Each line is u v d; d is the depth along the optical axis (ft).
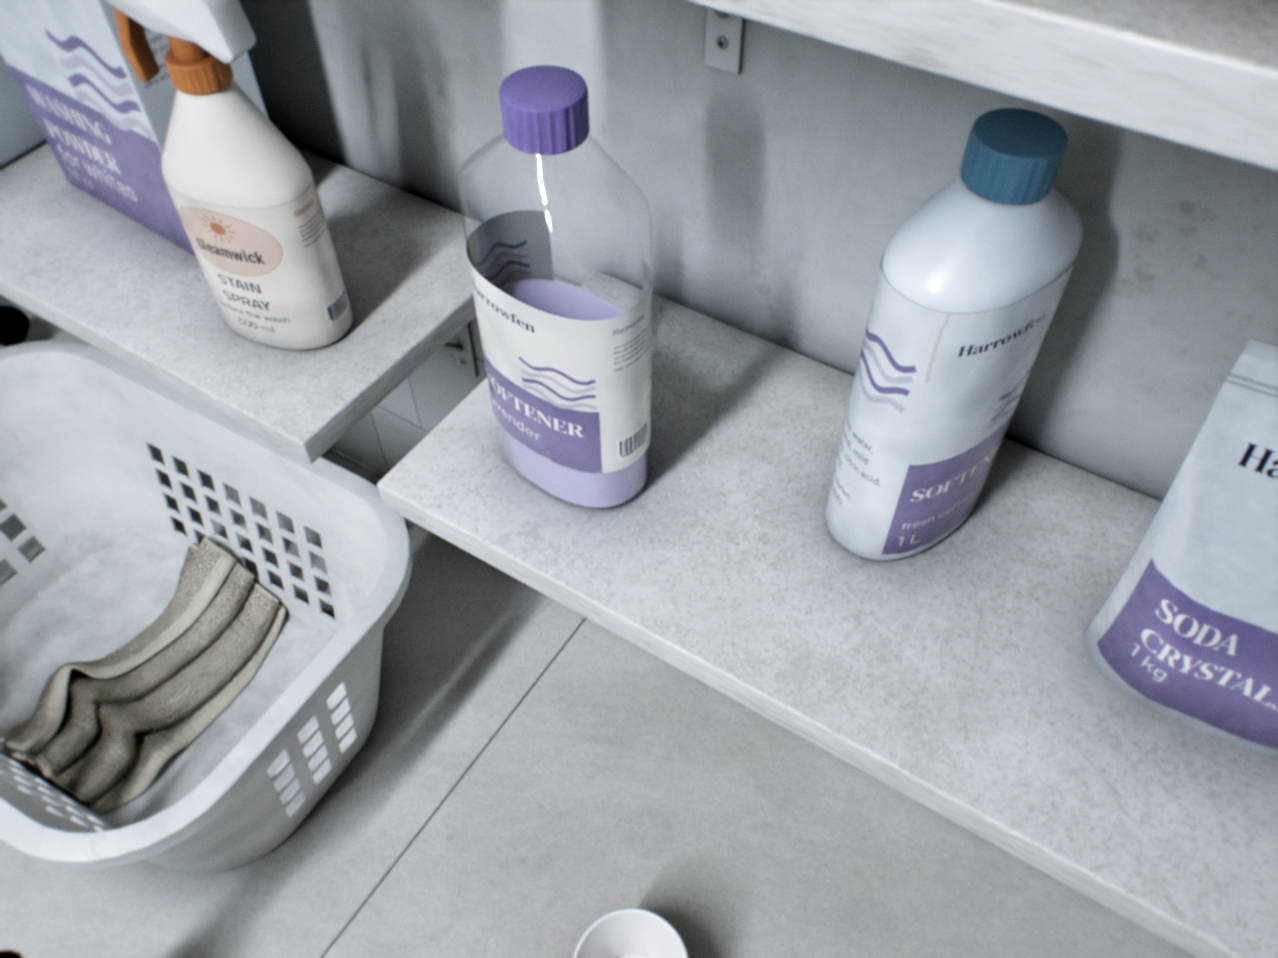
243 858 2.877
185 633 3.338
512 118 1.424
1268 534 1.398
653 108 2.053
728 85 1.921
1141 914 1.523
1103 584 1.859
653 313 2.334
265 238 2.011
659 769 3.146
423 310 2.340
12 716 3.249
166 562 3.628
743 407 2.144
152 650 3.301
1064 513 1.964
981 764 1.638
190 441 3.142
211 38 1.747
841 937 2.835
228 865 2.878
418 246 2.491
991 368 1.528
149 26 1.776
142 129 2.198
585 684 3.332
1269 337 1.678
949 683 1.730
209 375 2.204
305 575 3.258
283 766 2.675
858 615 1.816
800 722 1.707
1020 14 0.792
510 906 2.887
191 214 2.020
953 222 1.404
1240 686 1.548
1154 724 1.683
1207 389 1.801
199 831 2.485
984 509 1.970
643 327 1.654
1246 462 1.365
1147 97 0.782
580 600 1.857
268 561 3.646
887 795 3.094
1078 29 0.776
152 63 1.903
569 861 2.967
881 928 2.850
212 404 2.203
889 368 1.539
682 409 2.140
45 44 2.221
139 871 2.952
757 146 1.976
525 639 3.441
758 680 1.733
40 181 2.659
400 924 2.857
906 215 1.897
